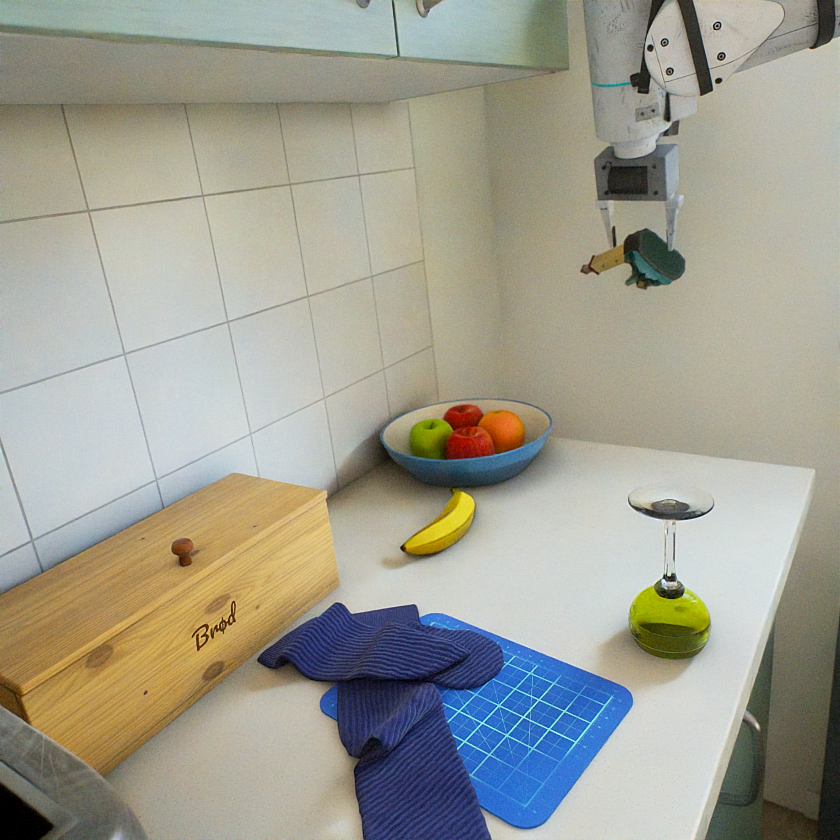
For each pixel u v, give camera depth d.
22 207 0.681
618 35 0.864
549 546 0.892
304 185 0.986
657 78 0.774
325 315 1.049
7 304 0.678
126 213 0.770
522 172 1.377
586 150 1.298
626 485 1.025
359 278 1.104
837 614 1.333
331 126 1.018
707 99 1.166
